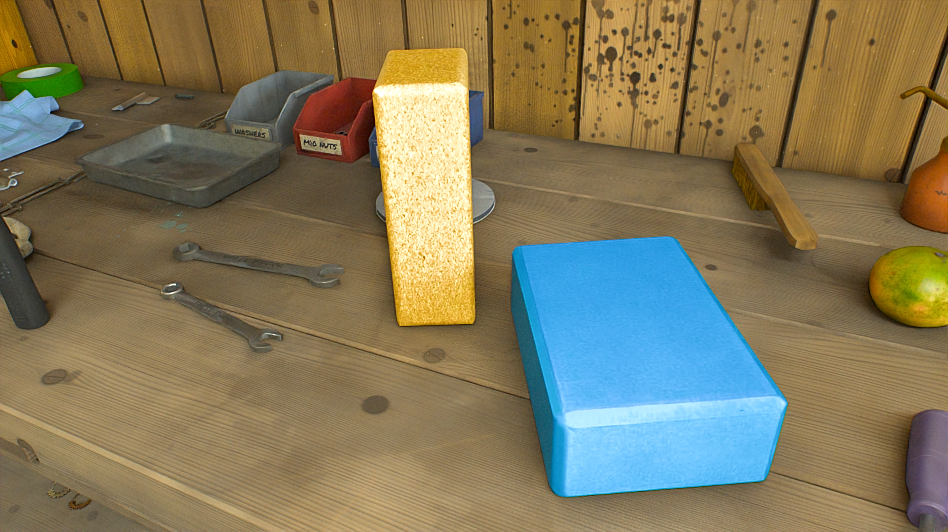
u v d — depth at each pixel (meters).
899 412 0.510
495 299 0.659
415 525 0.439
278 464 0.488
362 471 0.479
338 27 1.113
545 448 0.460
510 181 0.897
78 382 0.574
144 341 0.621
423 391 0.549
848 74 0.824
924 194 0.735
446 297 0.601
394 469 0.480
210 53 1.266
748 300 0.643
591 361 0.456
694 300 0.513
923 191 0.736
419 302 0.604
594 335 0.480
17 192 0.922
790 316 0.619
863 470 0.465
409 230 0.565
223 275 0.716
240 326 0.627
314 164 0.971
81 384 0.572
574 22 0.939
